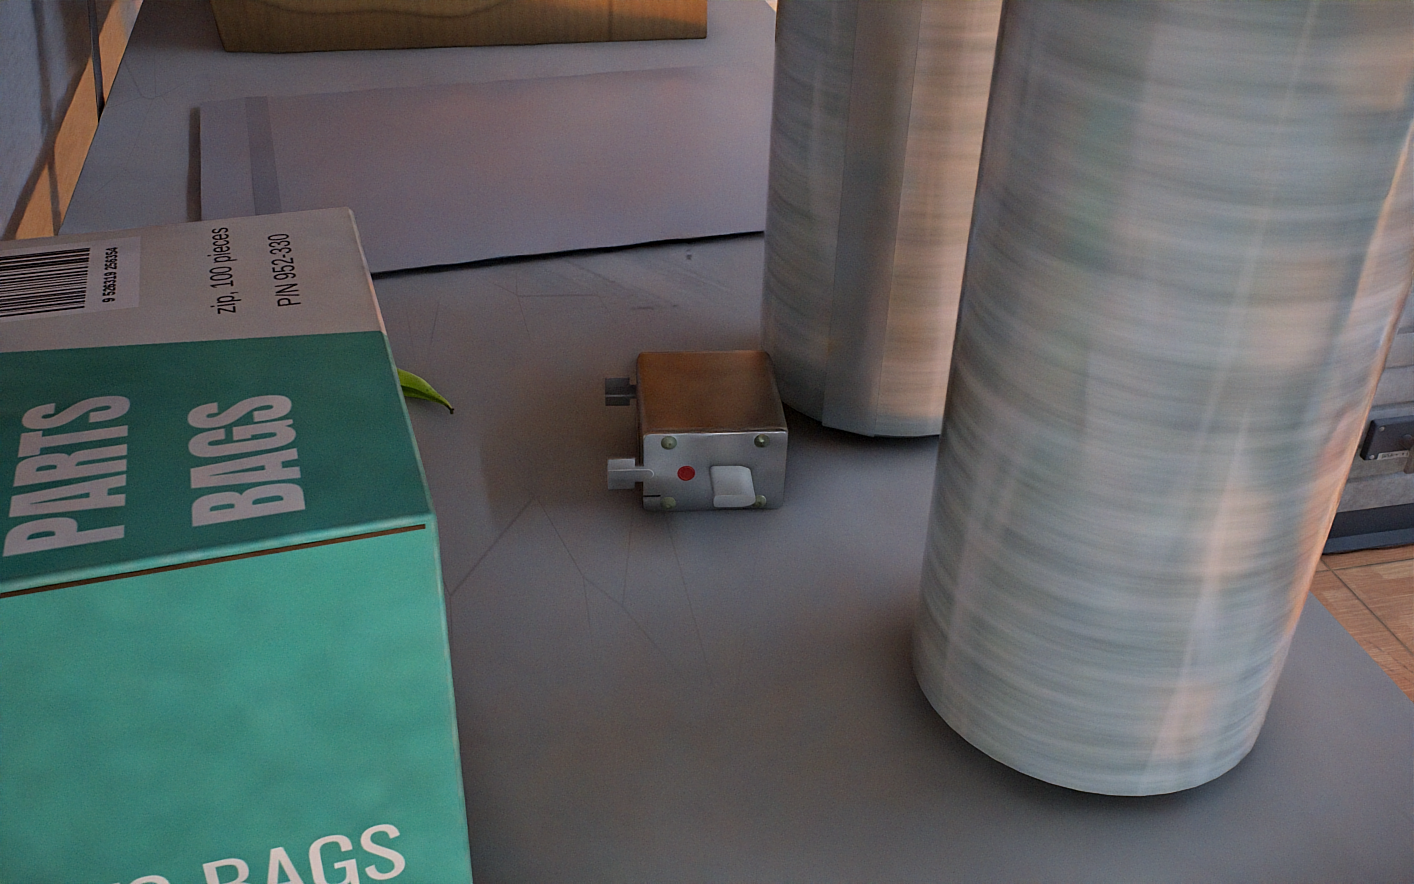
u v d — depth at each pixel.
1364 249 0.256
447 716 0.235
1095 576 0.300
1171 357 0.268
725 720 0.359
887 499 0.443
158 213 0.609
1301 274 0.256
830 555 0.418
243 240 0.290
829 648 0.383
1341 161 0.244
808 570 0.412
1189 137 0.246
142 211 0.611
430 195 0.608
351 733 0.230
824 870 0.319
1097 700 0.317
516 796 0.336
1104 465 0.285
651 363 0.452
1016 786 0.342
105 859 0.228
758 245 0.598
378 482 0.218
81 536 0.205
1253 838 0.331
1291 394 0.271
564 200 0.609
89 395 0.237
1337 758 0.353
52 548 0.202
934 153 0.407
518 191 0.613
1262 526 0.290
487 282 0.562
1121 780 0.329
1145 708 0.316
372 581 0.215
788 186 0.438
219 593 0.207
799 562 0.415
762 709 0.363
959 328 0.315
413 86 0.754
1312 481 0.289
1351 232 0.253
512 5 0.804
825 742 0.353
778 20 0.425
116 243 0.287
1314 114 0.239
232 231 0.293
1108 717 0.319
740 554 0.417
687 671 0.374
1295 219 0.250
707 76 0.758
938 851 0.325
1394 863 0.325
